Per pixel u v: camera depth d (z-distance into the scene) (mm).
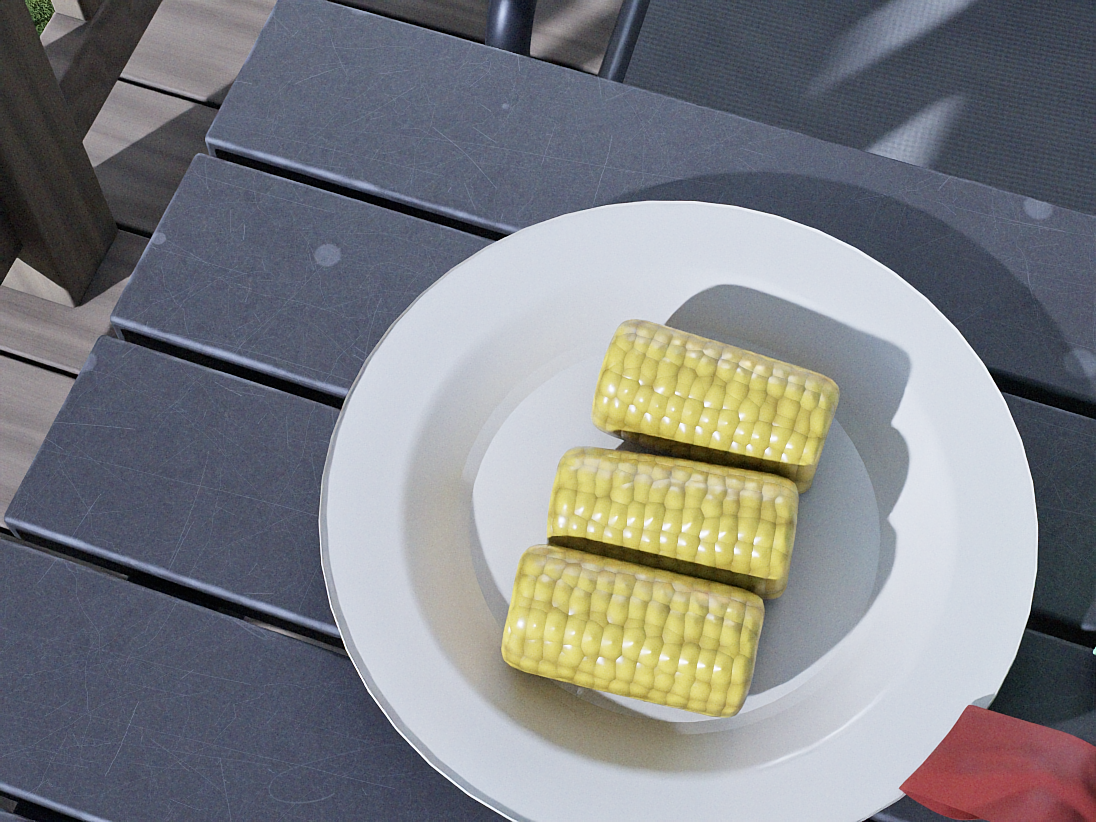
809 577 685
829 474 704
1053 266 751
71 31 1496
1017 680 670
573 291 725
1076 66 1184
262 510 704
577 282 725
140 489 709
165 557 696
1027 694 668
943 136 1152
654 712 661
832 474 704
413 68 800
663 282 728
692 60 1172
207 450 716
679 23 1187
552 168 776
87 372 733
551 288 723
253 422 722
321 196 770
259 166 788
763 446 670
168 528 701
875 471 703
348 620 658
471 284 723
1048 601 684
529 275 725
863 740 638
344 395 729
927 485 688
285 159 779
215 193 771
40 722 666
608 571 639
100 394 728
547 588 632
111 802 652
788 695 663
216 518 703
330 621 683
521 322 720
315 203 769
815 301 720
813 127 1151
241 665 676
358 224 764
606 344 730
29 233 1472
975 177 1135
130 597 688
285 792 654
